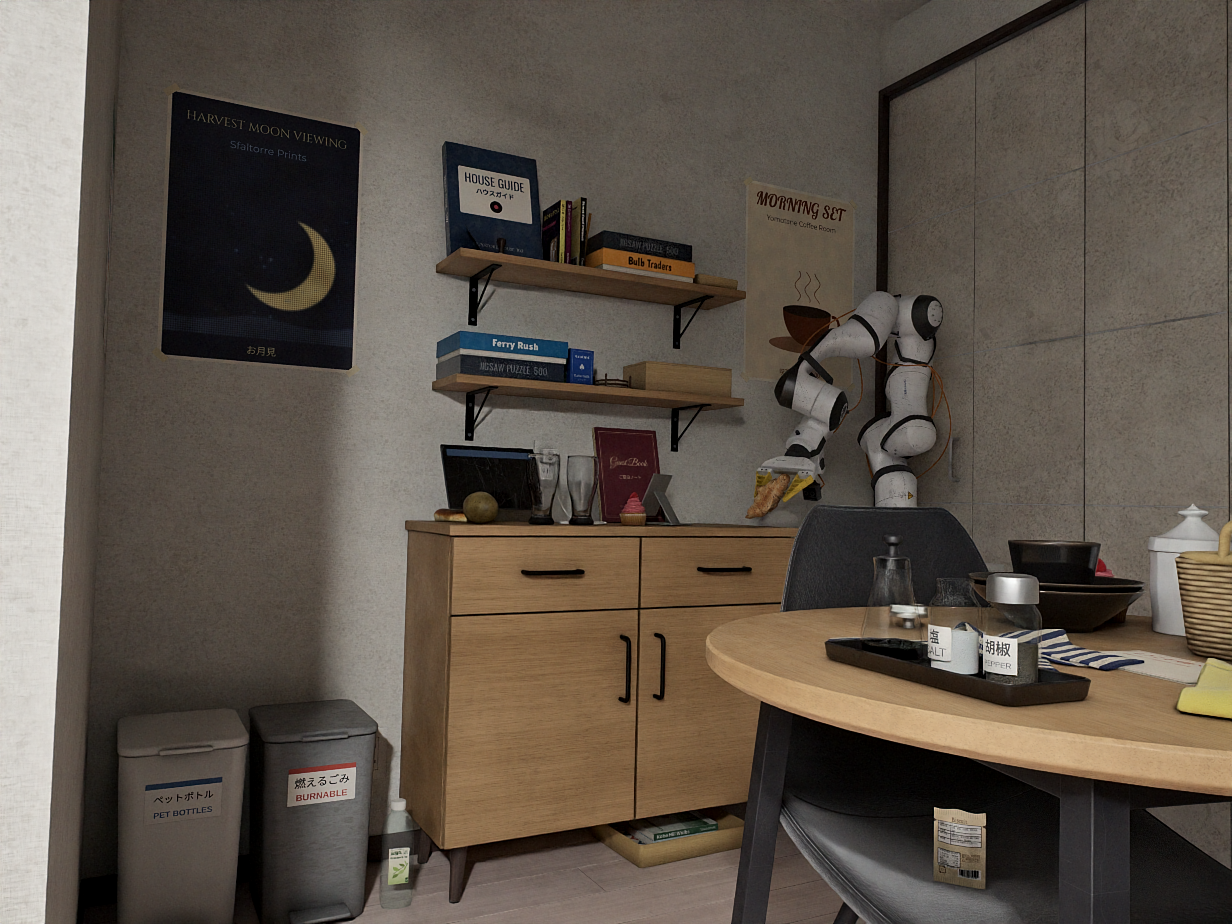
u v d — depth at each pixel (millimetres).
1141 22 2274
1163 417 2186
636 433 2555
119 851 1720
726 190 2743
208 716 1963
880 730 658
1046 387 2465
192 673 2040
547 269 2259
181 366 2046
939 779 1270
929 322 2455
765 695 761
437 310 2321
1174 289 2175
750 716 2300
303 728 1880
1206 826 2064
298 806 1850
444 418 2322
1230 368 2058
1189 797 629
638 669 2160
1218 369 2080
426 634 2090
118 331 1990
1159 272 2208
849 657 806
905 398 2508
